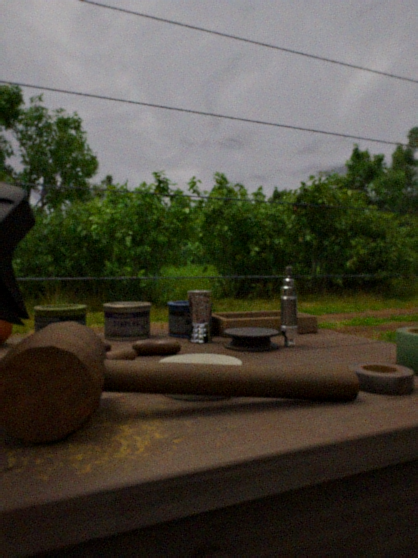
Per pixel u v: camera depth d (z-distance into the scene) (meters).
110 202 11.196
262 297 12.140
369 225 14.044
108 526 0.224
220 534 0.297
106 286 10.937
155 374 0.330
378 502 0.355
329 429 0.305
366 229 12.951
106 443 0.282
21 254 9.577
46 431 0.272
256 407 0.355
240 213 11.895
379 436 0.300
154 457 0.260
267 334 0.610
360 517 0.348
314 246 12.097
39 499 0.213
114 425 0.315
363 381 0.399
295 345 0.654
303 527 0.325
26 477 0.235
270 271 12.798
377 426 0.310
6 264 0.331
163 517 0.236
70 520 0.217
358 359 0.547
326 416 0.332
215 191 11.901
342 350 0.610
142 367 0.331
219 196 11.668
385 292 13.130
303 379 0.356
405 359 0.472
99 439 0.289
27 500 0.212
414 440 0.314
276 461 0.266
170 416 0.334
